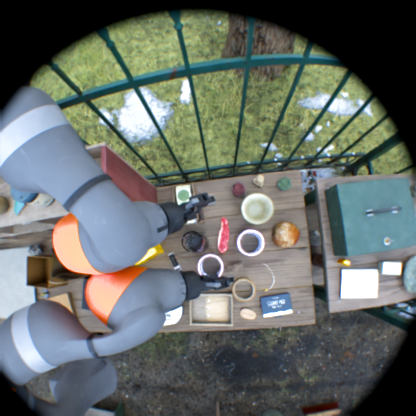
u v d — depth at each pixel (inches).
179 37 18.26
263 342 63.19
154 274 16.85
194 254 32.89
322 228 28.15
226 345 64.82
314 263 40.91
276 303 30.14
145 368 68.48
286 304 29.92
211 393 65.04
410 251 25.82
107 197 11.10
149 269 17.29
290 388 61.41
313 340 60.94
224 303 31.77
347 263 26.47
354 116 33.11
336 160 55.15
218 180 32.63
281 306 30.02
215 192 32.65
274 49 52.77
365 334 58.45
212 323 31.46
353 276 26.83
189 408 65.94
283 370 61.98
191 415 65.77
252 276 31.52
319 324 60.84
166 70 23.14
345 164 58.34
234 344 64.47
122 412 67.67
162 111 69.65
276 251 31.10
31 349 12.12
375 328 57.98
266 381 62.63
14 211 22.45
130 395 69.08
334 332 60.05
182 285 18.03
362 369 58.01
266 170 61.31
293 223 30.84
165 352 67.61
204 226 32.77
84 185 10.35
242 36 51.46
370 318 58.40
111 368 33.86
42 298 36.89
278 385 62.02
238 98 63.60
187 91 68.52
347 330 59.43
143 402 68.33
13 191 18.55
